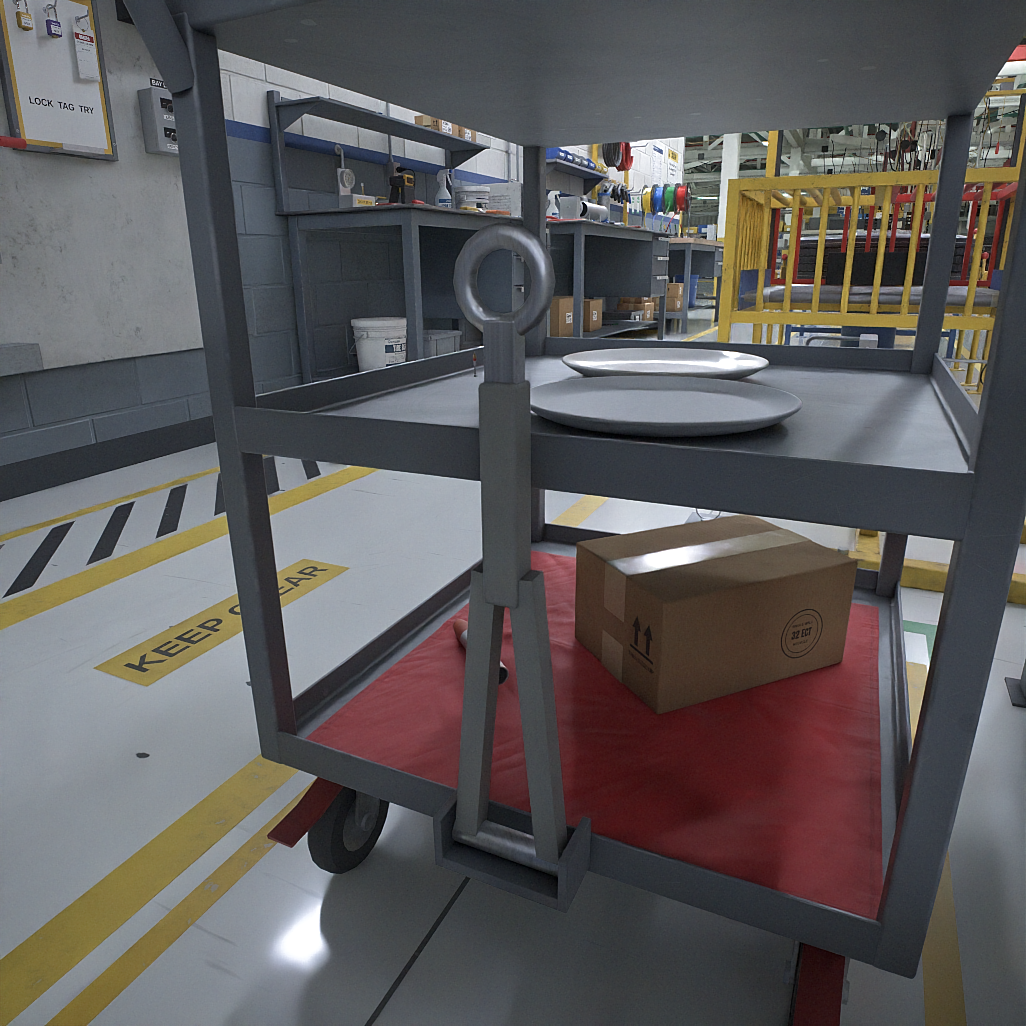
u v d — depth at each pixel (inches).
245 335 25.18
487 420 18.97
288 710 29.78
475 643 21.49
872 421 27.30
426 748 30.08
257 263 119.23
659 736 30.64
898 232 165.88
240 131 112.33
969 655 17.11
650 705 32.41
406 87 29.43
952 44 23.69
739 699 33.16
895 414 28.55
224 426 25.59
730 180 120.06
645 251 225.35
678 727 31.22
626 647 33.73
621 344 46.73
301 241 123.08
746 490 18.35
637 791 27.42
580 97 31.61
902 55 25.06
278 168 118.78
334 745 30.32
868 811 26.13
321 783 30.88
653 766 28.80
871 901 22.35
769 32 22.71
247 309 118.61
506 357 18.48
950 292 118.27
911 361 39.90
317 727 31.58
